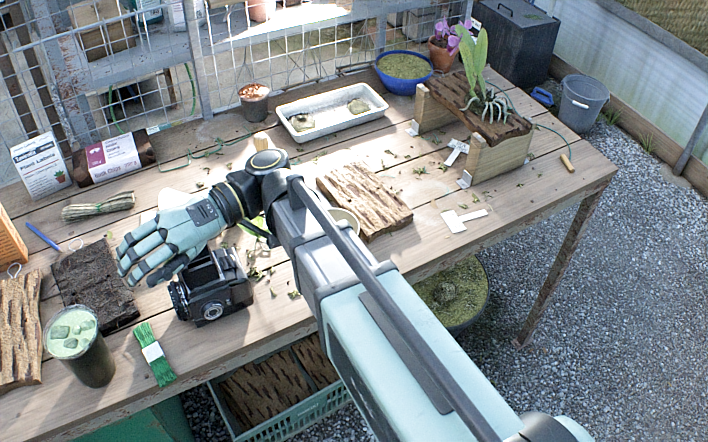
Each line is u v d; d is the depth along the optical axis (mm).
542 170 1214
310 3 1400
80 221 1036
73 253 950
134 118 2734
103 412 766
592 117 2715
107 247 960
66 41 1264
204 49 1229
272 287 944
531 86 3118
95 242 968
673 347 1854
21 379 754
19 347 796
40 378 780
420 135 1279
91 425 777
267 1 1287
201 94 1238
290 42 3385
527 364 1800
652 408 1675
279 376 1699
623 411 1668
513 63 2891
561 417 401
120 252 641
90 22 1151
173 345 848
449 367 428
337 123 1246
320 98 1333
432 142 1266
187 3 1064
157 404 1044
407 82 1340
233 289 854
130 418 917
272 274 964
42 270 939
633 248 2218
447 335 456
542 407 1684
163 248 635
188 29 1105
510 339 1872
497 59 2991
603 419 1651
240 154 1205
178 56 1203
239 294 871
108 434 912
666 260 2174
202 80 1214
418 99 1228
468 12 1524
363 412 474
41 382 776
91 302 873
